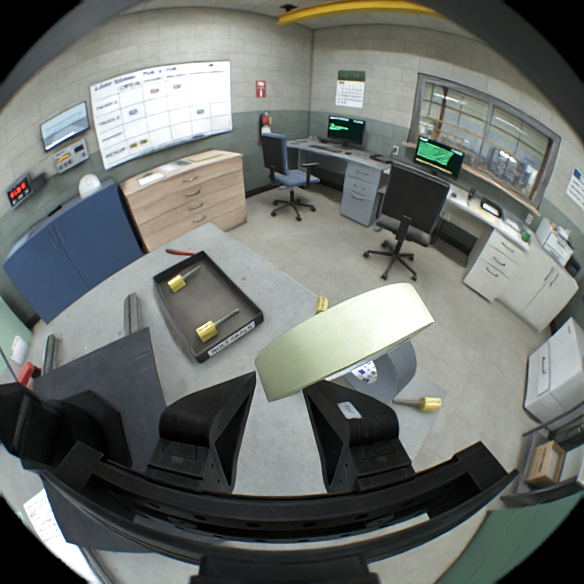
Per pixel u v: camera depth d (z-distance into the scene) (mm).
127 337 329
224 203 2011
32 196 799
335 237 2229
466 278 1749
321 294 1676
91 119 911
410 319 87
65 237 1061
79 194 1235
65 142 834
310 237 2210
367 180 2043
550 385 656
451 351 1312
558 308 1017
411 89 1529
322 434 91
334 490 63
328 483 71
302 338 91
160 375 323
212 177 1744
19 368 231
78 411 178
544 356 878
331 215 2571
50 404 143
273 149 1890
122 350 309
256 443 264
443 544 372
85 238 1224
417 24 767
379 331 83
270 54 1613
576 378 418
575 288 787
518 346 1269
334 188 3222
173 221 1703
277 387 96
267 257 1966
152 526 121
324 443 86
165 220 1637
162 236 1696
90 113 864
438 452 840
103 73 671
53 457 93
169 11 528
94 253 1353
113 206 1307
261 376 111
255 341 385
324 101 2371
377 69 1593
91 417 201
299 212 2592
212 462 54
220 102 1736
